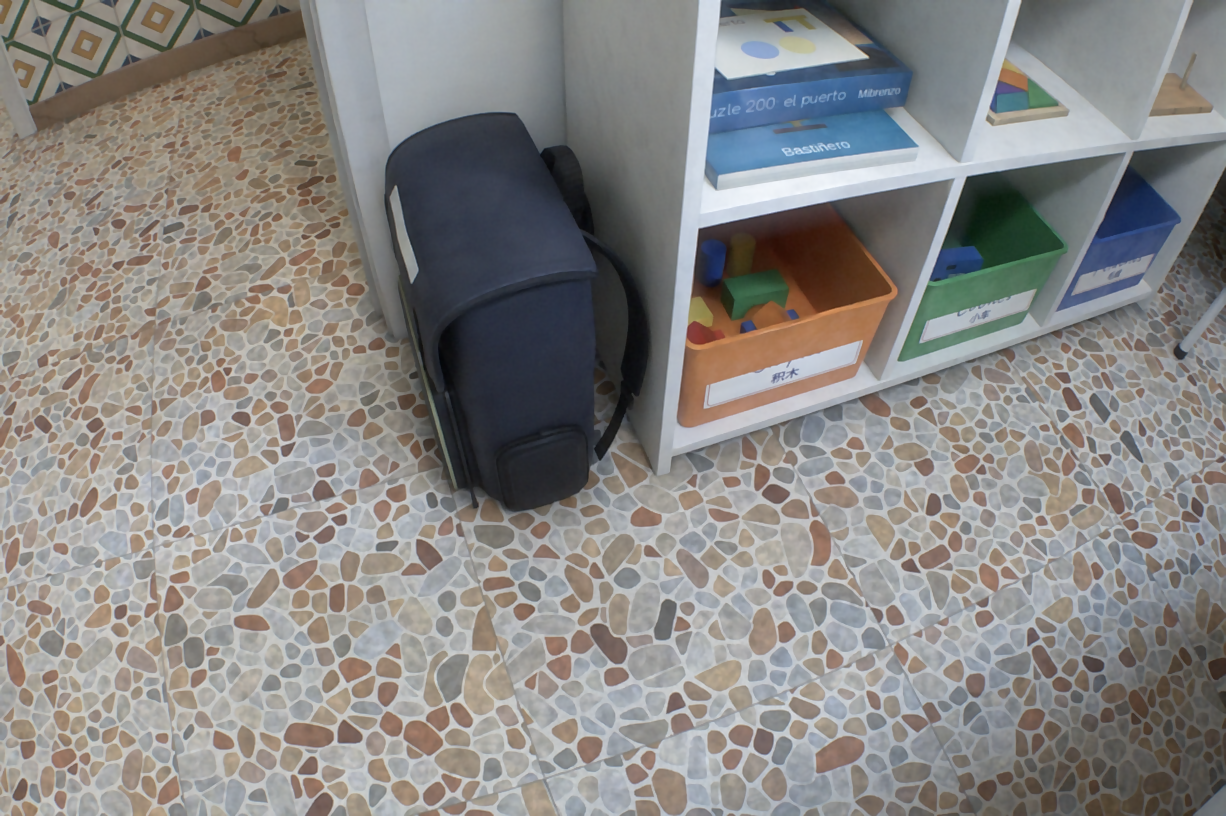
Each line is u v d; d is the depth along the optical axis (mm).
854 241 955
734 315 1072
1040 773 747
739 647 858
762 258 1159
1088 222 935
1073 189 944
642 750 786
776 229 1139
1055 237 988
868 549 932
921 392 1079
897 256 904
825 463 1007
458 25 804
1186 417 1058
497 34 830
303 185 1349
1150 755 742
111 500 945
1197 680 795
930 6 695
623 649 856
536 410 825
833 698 819
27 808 668
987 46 642
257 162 1401
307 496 964
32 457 980
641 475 994
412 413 1045
